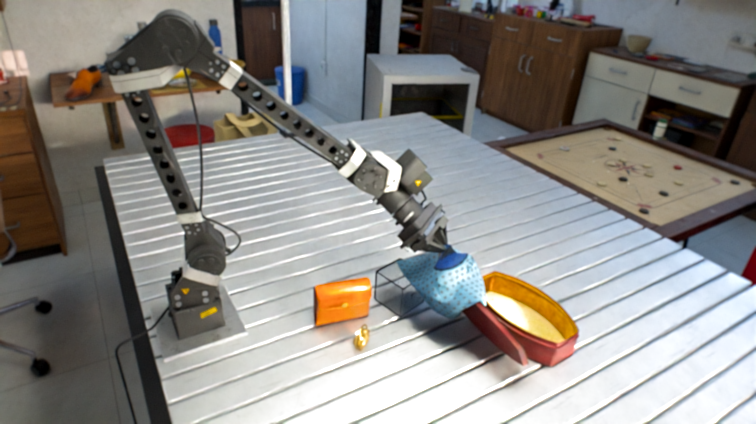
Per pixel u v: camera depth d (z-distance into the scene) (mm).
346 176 913
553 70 3834
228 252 974
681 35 3422
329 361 919
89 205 2837
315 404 835
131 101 771
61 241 2359
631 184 1913
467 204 1484
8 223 2190
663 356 968
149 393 841
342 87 4071
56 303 2105
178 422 791
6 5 2297
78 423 1609
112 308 2095
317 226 1341
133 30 2609
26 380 1748
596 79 3618
